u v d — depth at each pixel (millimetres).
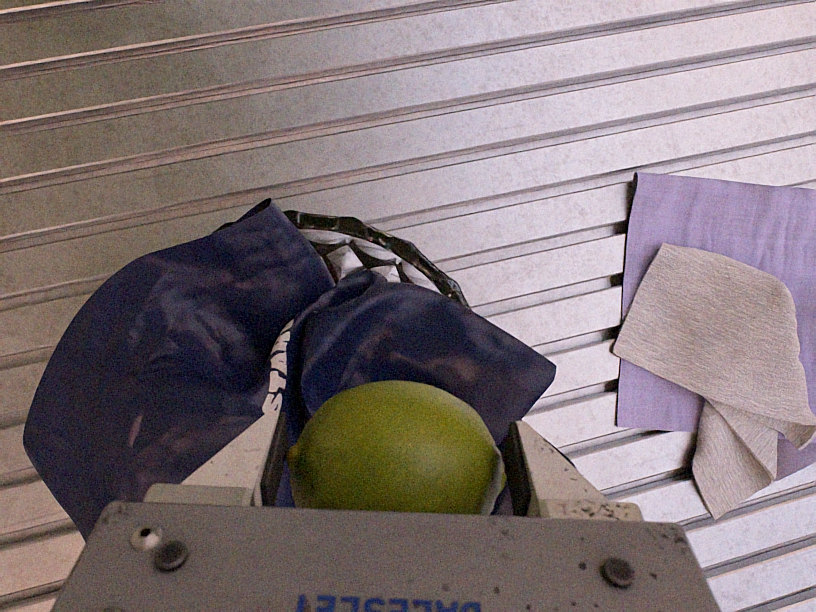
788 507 440
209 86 403
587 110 437
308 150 409
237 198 413
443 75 425
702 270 421
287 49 411
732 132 451
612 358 429
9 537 383
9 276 380
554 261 427
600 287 443
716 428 423
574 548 121
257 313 328
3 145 384
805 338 440
